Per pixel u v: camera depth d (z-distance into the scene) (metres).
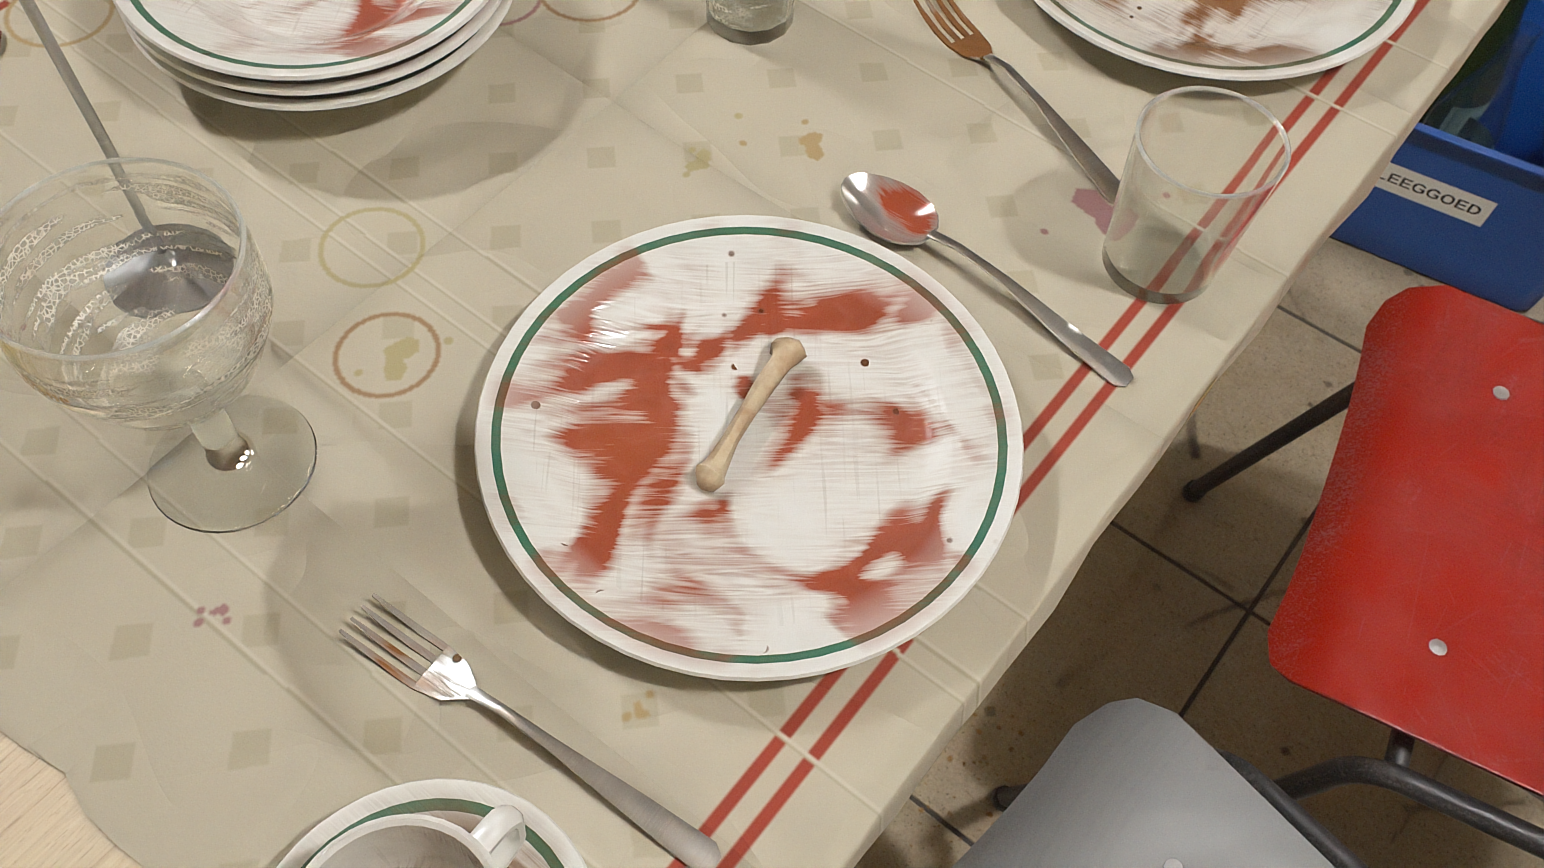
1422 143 1.556
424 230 0.745
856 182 0.763
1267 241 0.757
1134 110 0.810
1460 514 0.996
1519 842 0.884
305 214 0.748
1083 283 0.738
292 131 0.781
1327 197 0.775
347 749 0.587
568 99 0.802
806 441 0.668
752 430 0.670
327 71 0.724
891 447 0.667
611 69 0.817
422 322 0.711
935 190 0.772
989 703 1.385
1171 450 1.556
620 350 0.695
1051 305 0.729
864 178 0.764
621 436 0.666
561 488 0.644
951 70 0.824
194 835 0.566
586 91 0.806
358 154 0.773
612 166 0.775
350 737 0.590
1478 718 0.907
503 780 0.581
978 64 0.828
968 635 0.623
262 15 0.789
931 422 0.673
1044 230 0.758
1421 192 1.608
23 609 0.618
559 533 0.627
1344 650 0.925
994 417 0.664
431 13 0.760
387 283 0.724
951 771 1.345
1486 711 0.911
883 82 0.817
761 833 0.572
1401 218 1.652
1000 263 0.744
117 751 0.584
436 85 0.805
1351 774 0.916
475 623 0.620
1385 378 1.065
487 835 0.506
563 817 0.574
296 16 0.789
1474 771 1.363
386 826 0.502
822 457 0.663
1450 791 0.895
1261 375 1.617
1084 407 0.694
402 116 0.791
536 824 0.555
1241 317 0.728
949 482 0.650
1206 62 0.804
